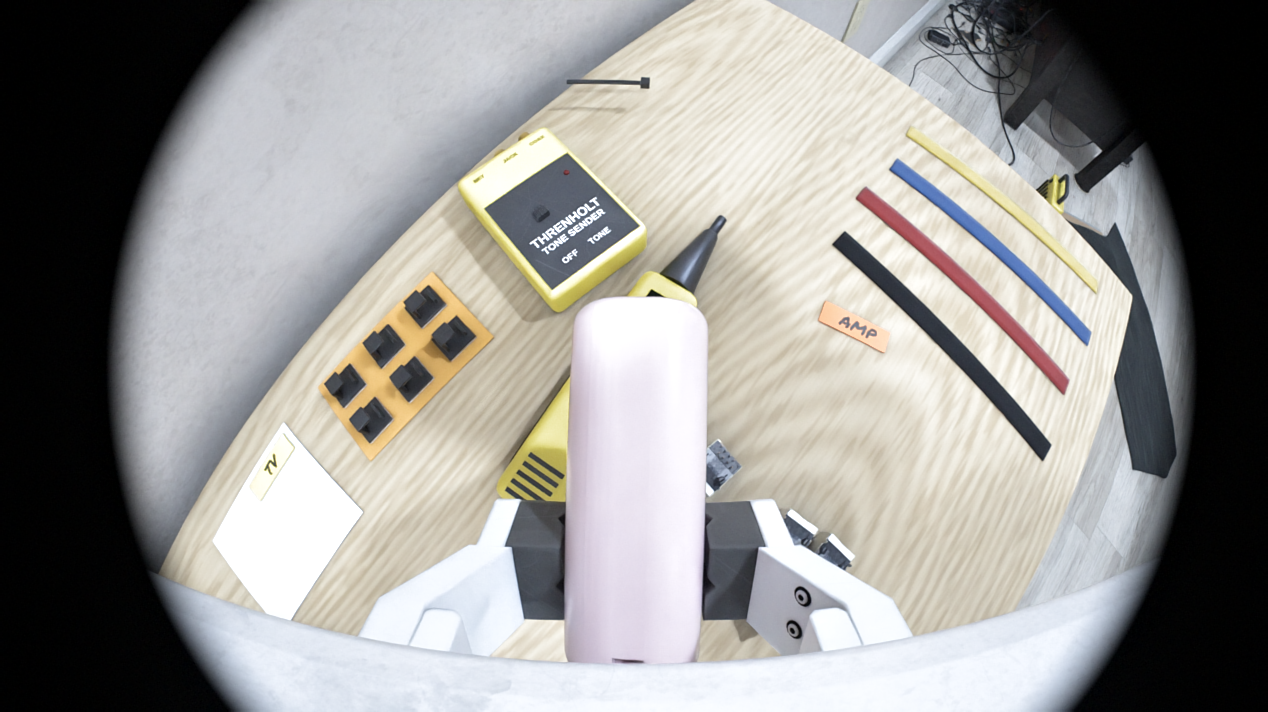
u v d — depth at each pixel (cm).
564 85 35.0
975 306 29.0
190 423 23.4
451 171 32.0
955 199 31.1
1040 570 94.6
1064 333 28.9
